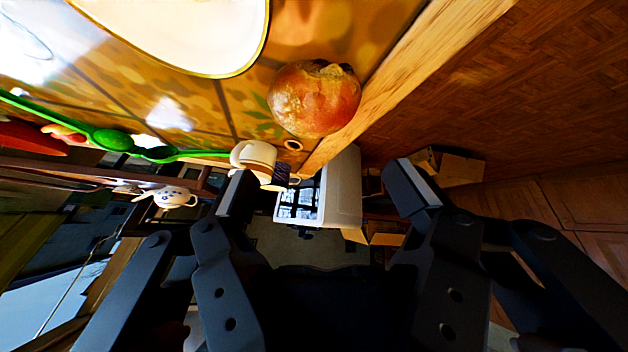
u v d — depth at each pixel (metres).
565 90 0.656
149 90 0.188
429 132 1.011
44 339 1.074
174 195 0.656
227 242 0.054
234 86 0.172
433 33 0.111
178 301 0.057
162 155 0.350
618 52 0.513
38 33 0.134
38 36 0.136
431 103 0.781
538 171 1.444
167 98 0.199
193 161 0.439
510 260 0.056
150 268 0.051
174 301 0.055
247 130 0.258
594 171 1.239
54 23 0.125
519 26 0.471
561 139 0.969
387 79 0.148
